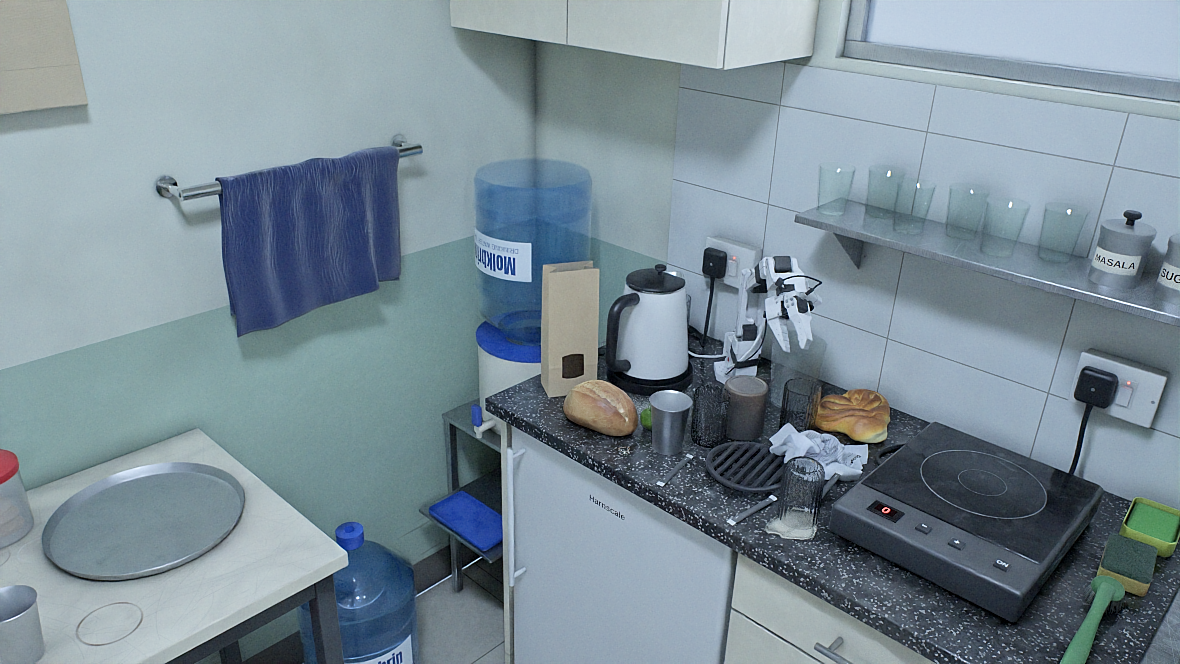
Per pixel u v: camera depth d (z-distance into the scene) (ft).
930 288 5.360
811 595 4.403
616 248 7.117
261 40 5.453
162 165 5.261
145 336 5.516
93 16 4.753
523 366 6.735
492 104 6.937
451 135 6.743
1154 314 4.084
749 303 5.731
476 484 7.785
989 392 5.298
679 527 4.987
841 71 5.340
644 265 6.960
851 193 5.534
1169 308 4.103
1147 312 4.102
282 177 5.538
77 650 4.169
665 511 4.872
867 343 5.772
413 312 7.027
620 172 6.843
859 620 4.157
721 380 6.026
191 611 4.417
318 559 4.793
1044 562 4.114
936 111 5.020
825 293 5.879
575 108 6.970
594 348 5.728
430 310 7.149
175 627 4.318
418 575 8.058
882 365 5.744
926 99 5.039
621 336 5.858
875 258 5.553
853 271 5.687
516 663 6.717
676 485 4.936
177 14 5.055
